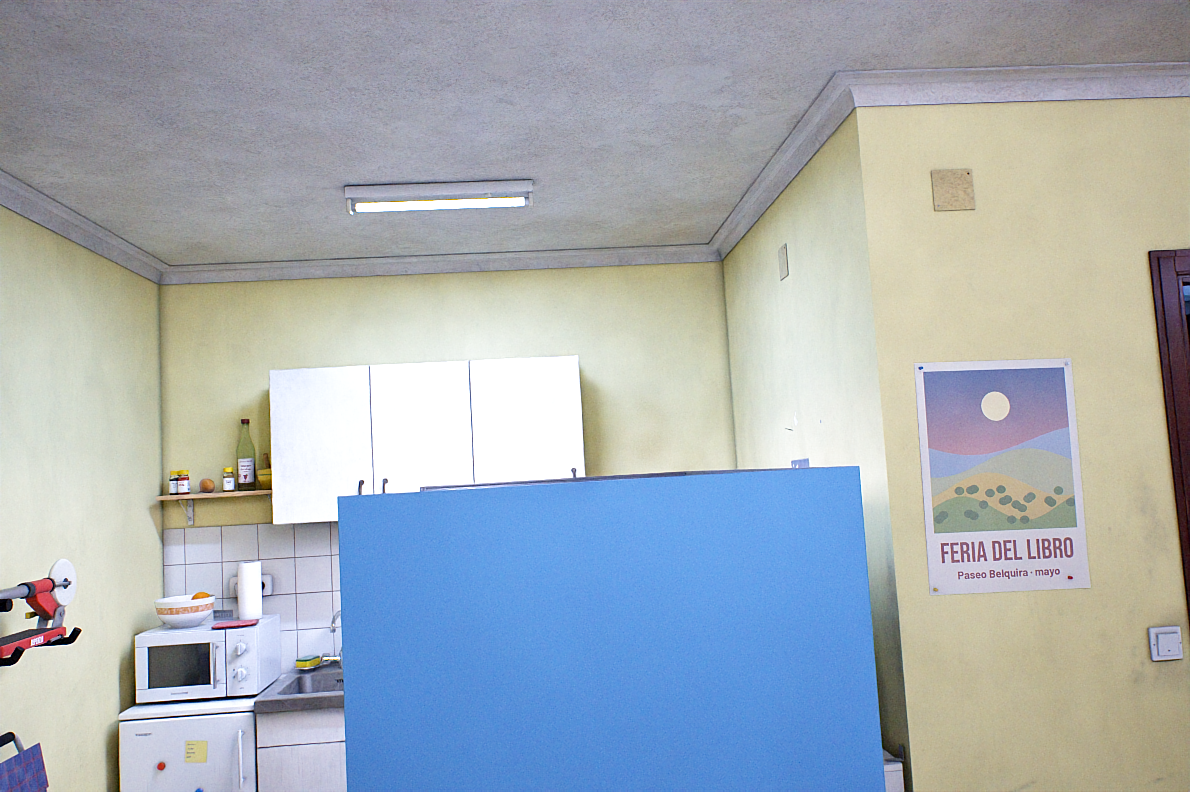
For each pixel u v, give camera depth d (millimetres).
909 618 2366
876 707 1761
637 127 2722
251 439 4060
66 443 3213
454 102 2466
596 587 1731
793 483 1785
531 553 1725
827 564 1777
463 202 3136
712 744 1725
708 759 1722
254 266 4090
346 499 1702
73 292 3317
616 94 2474
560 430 3839
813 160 2866
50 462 3100
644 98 2512
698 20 2089
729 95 2525
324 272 4137
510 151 2862
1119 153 2517
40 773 2761
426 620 1696
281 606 3998
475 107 2507
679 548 1753
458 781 1676
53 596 2724
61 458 3173
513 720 1695
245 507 4032
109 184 2953
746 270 3810
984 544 2395
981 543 2395
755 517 1772
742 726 1734
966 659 2366
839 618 1770
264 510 4036
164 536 3992
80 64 2130
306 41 2082
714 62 2312
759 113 2668
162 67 2168
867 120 2478
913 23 2164
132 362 3779
